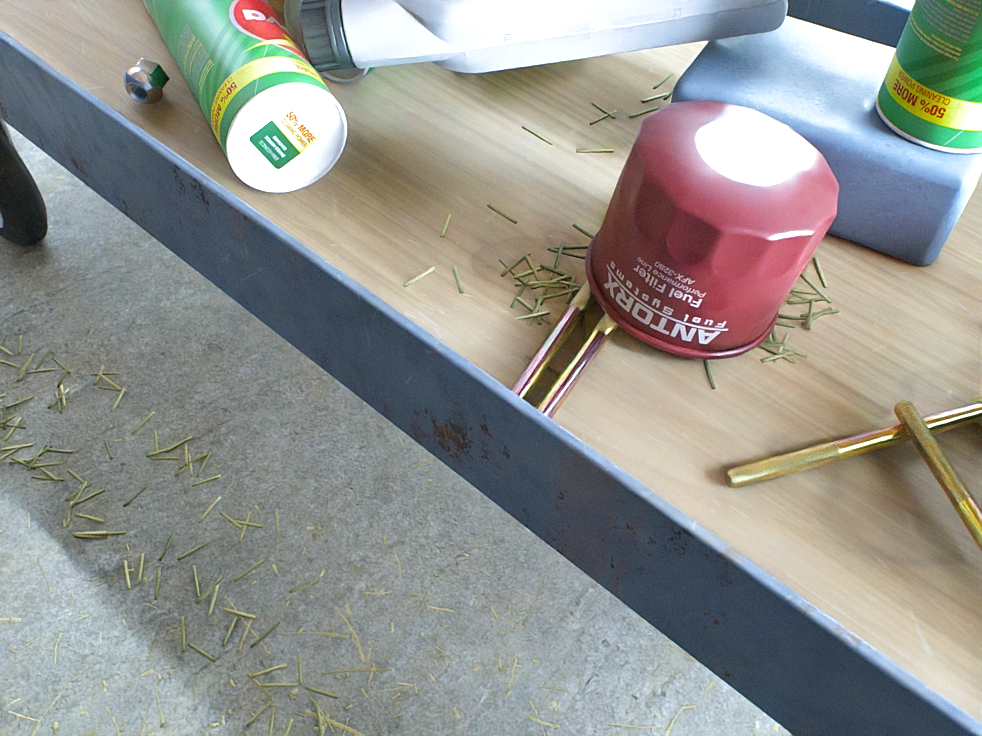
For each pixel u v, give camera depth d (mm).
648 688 595
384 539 656
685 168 409
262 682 589
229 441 705
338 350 459
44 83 522
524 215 524
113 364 748
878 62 523
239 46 505
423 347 399
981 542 386
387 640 609
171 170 472
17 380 732
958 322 483
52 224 850
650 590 385
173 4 549
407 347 408
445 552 652
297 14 583
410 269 494
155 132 561
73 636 604
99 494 672
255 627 612
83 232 844
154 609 617
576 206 531
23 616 611
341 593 629
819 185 420
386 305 408
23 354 752
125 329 772
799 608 324
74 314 781
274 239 437
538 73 615
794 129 488
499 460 410
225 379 742
